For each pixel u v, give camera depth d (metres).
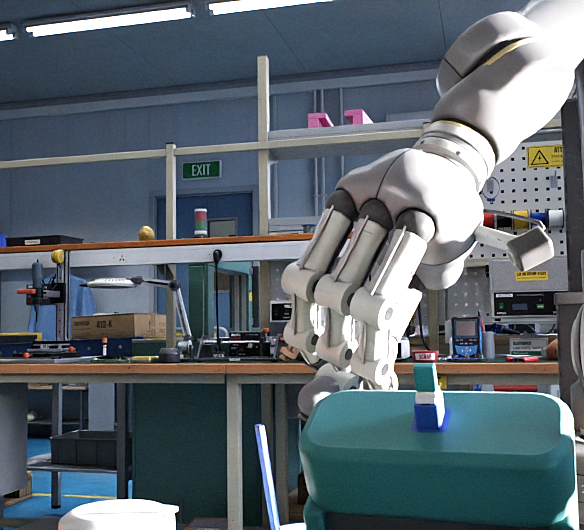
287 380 2.363
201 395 3.177
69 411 6.834
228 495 2.400
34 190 7.083
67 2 5.049
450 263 0.545
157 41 5.745
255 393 3.120
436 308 2.864
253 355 2.811
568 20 0.660
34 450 5.944
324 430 0.244
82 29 5.293
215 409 3.157
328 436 0.241
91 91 6.911
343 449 0.233
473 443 0.224
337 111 6.416
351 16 5.335
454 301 2.901
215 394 3.162
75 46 5.823
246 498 3.098
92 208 6.921
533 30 0.596
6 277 7.092
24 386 3.104
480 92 0.573
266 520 3.016
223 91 6.631
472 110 0.571
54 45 5.798
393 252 0.505
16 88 6.799
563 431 0.223
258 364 2.338
